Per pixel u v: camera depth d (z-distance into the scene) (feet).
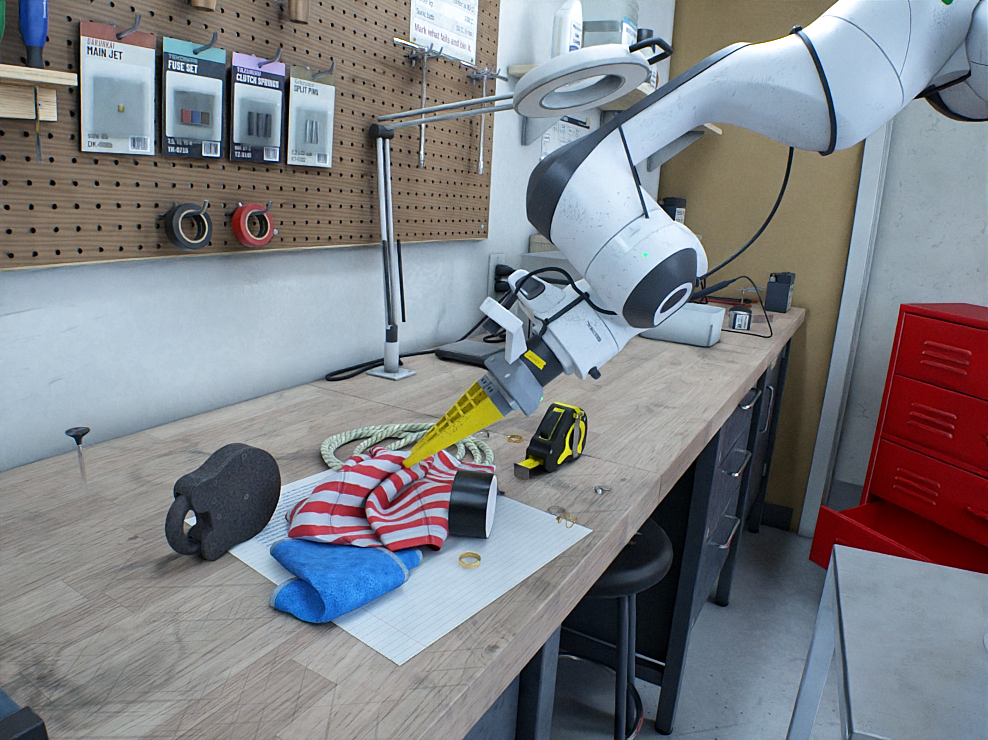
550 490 2.468
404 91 3.793
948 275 7.193
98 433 2.615
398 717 1.333
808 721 3.063
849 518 6.285
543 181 1.930
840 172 7.403
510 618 1.692
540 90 2.830
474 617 1.687
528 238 5.615
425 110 3.415
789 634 6.341
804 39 1.723
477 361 4.147
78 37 2.189
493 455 2.718
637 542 4.082
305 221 3.340
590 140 1.932
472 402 2.189
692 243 2.099
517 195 5.324
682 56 8.010
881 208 7.409
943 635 2.275
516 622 1.677
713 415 3.489
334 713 1.329
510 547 2.041
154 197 2.579
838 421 7.940
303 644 1.534
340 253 3.690
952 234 7.094
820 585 7.234
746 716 5.237
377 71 3.567
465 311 4.944
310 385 3.579
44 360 2.374
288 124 3.107
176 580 1.739
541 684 2.154
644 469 2.718
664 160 7.864
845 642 2.234
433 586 1.808
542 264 4.470
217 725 1.265
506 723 2.133
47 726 1.203
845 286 7.570
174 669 1.408
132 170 2.475
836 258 7.607
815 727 5.120
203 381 3.036
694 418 3.412
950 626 2.329
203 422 2.923
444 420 2.266
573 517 2.266
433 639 1.586
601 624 5.258
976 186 6.882
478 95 4.457
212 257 2.963
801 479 8.291
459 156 4.393
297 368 3.555
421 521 1.957
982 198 6.875
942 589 2.579
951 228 7.087
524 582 1.860
